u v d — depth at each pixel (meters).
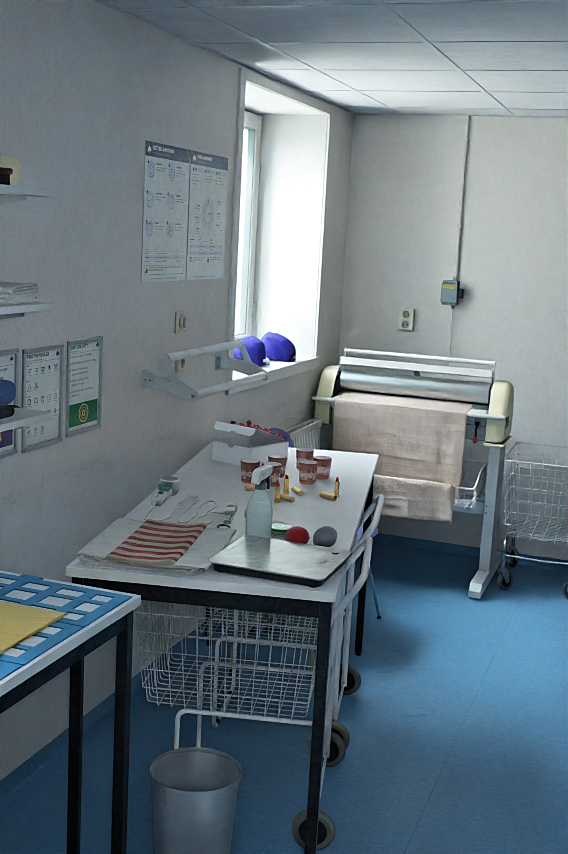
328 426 5.672
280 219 5.667
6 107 2.922
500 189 5.724
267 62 4.311
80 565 2.773
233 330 4.587
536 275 5.728
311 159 5.563
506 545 5.466
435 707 4.087
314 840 2.813
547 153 5.617
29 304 2.639
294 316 5.721
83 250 3.382
